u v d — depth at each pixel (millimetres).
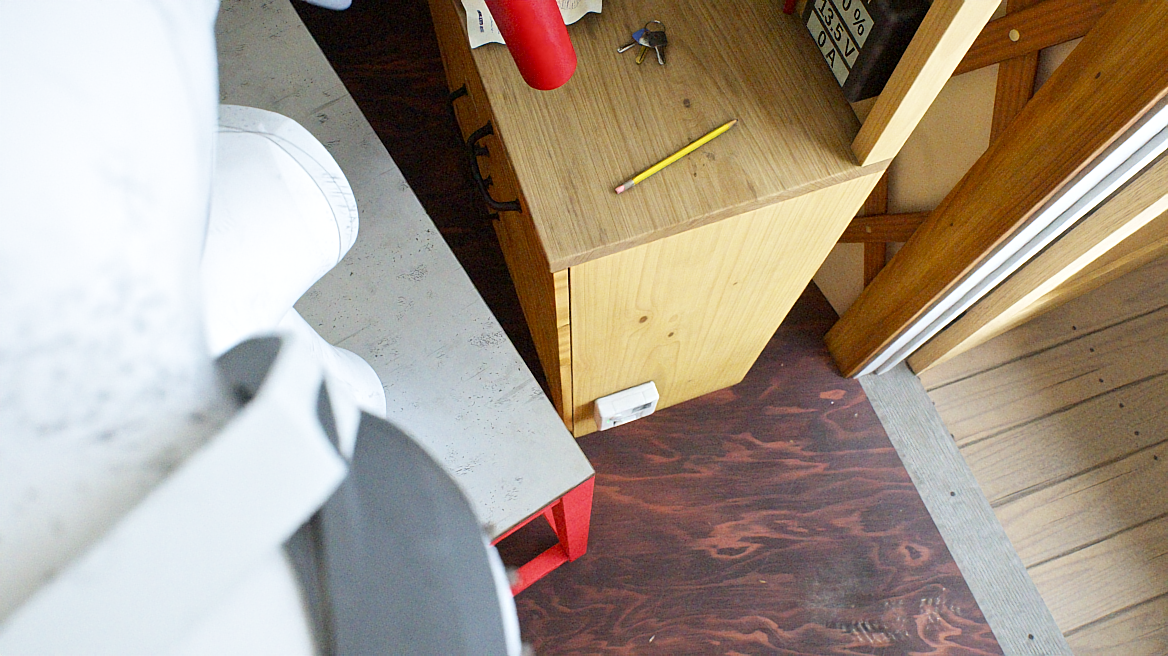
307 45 887
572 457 716
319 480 134
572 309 977
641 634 1535
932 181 1295
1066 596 1561
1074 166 919
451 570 148
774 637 1533
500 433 724
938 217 1202
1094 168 917
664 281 995
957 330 1510
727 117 900
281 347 184
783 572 1577
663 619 1545
